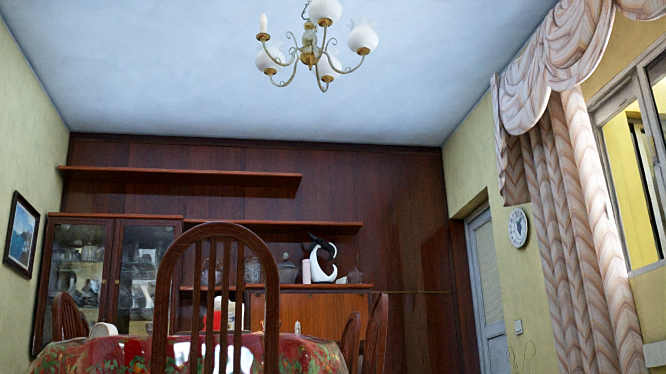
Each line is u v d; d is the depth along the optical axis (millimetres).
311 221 4637
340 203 5007
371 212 5026
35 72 3999
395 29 3724
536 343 3648
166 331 1569
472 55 4022
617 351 2762
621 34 2935
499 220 4196
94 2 3369
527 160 3601
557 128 3273
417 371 4629
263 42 2682
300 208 4930
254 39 3766
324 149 5144
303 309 4309
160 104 4472
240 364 1692
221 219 4519
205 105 4514
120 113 4574
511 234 3970
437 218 5112
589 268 2994
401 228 5023
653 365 2591
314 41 2768
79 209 4613
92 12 3449
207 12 3500
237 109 4591
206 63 3993
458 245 5045
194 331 1604
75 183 4678
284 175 4733
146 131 4868
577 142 3101
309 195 4984
